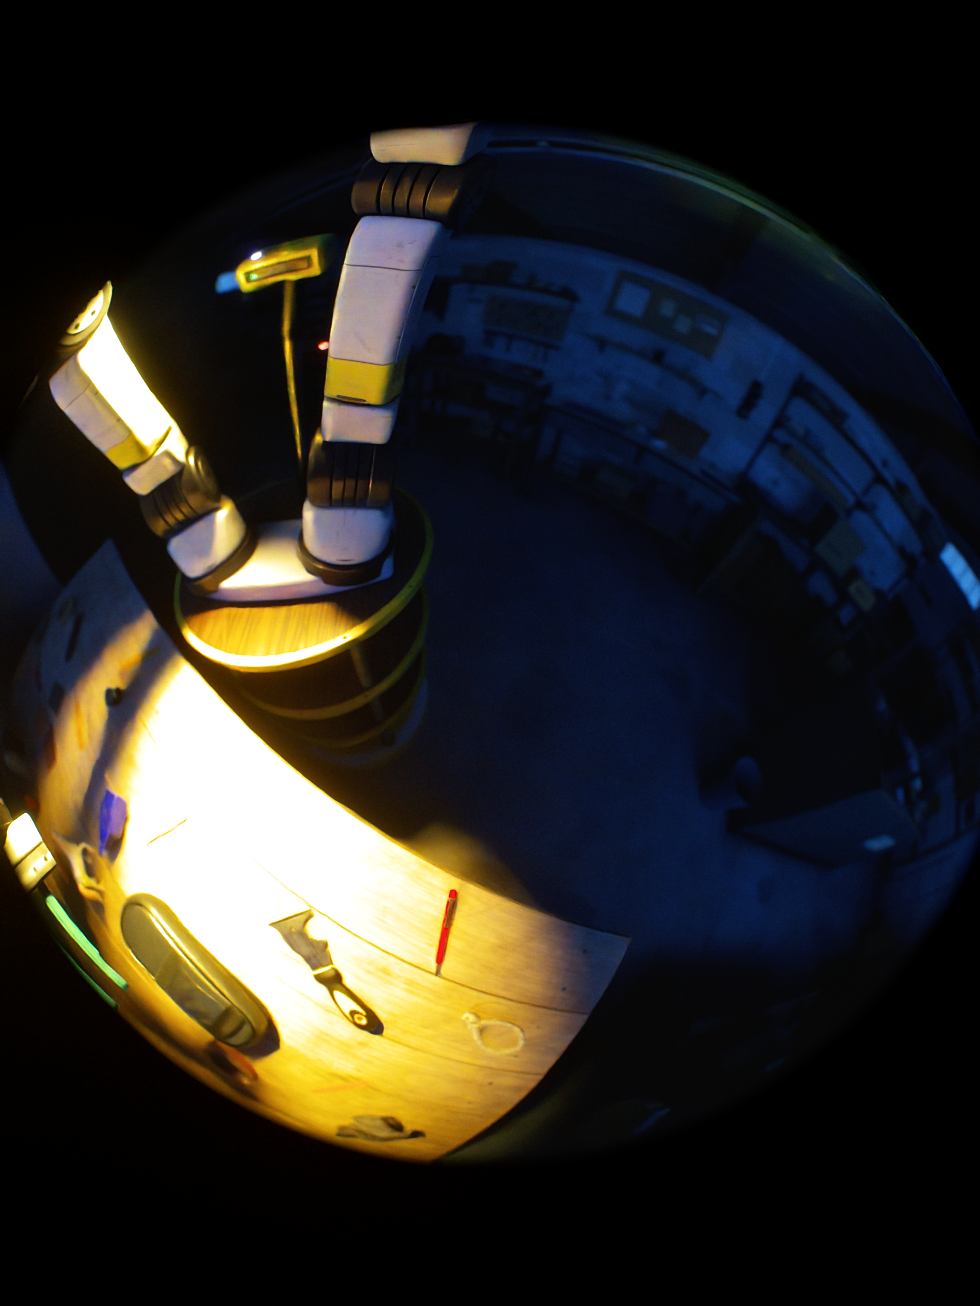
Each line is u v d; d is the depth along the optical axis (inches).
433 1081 5.18
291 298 9.16
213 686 45.72
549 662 63.20
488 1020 8.69
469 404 87.88
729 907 38.97
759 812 43.24
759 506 59.61
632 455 70.66
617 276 46.08
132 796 10.08
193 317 55.48
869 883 35.66
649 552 93.35
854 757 27.07
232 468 83.29
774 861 44.80
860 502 51.08
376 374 9.58
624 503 93.04
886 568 56.22
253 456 88.91
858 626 78.04
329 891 11.87
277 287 86.26
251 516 22.55
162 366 64.00
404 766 47.39
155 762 12.01
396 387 11.04
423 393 89.88
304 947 9.39
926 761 40.86
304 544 17.90
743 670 74.50
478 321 74.61
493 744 52.24
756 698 70.00
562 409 68.69
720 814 50.75
